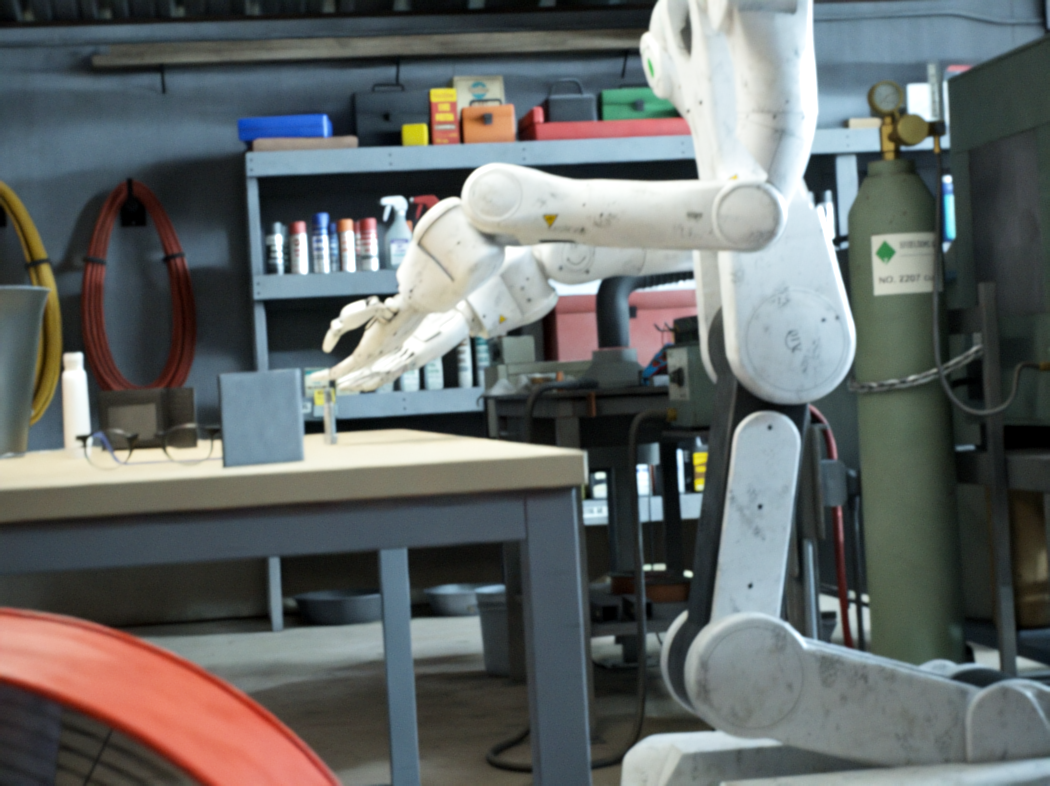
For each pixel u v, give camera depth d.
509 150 8.041
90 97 8.394
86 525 1.735
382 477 1.762
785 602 6.432
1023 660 6.064
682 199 2.441
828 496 4.681
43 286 8.221
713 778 2.773
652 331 8.022
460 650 7.048
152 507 1.734
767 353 2.571
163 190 8.436
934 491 3.877
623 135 8.129
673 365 4.954
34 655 1.234
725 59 2.588
